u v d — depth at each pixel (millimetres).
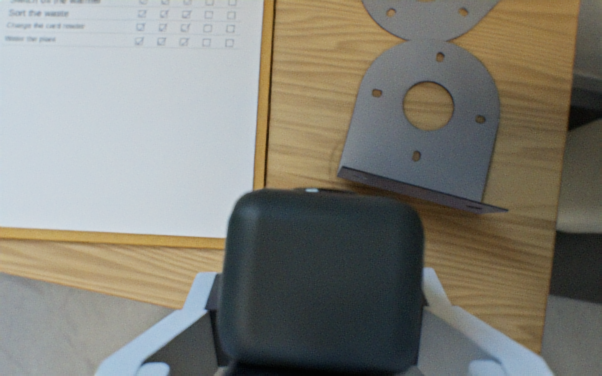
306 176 292
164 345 84
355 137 293
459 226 284
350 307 60
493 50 297
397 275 60
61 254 293
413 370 972
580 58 914
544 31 298
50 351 1014
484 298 277
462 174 286
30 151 298
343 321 60
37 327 1022
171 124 296
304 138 296
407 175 288
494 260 280
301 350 60
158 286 288
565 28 297
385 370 60
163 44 304
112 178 293
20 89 304
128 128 297
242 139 292
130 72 302
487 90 292
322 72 301
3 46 309
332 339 59
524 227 282
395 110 293
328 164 293
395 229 61
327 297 60
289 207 63
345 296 60
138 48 304
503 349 78
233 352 61
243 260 62
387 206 63
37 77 305
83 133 298
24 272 293
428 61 296
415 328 61
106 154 295
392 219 62
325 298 60
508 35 298
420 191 255
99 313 1020
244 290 61
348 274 60
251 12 304
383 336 59
